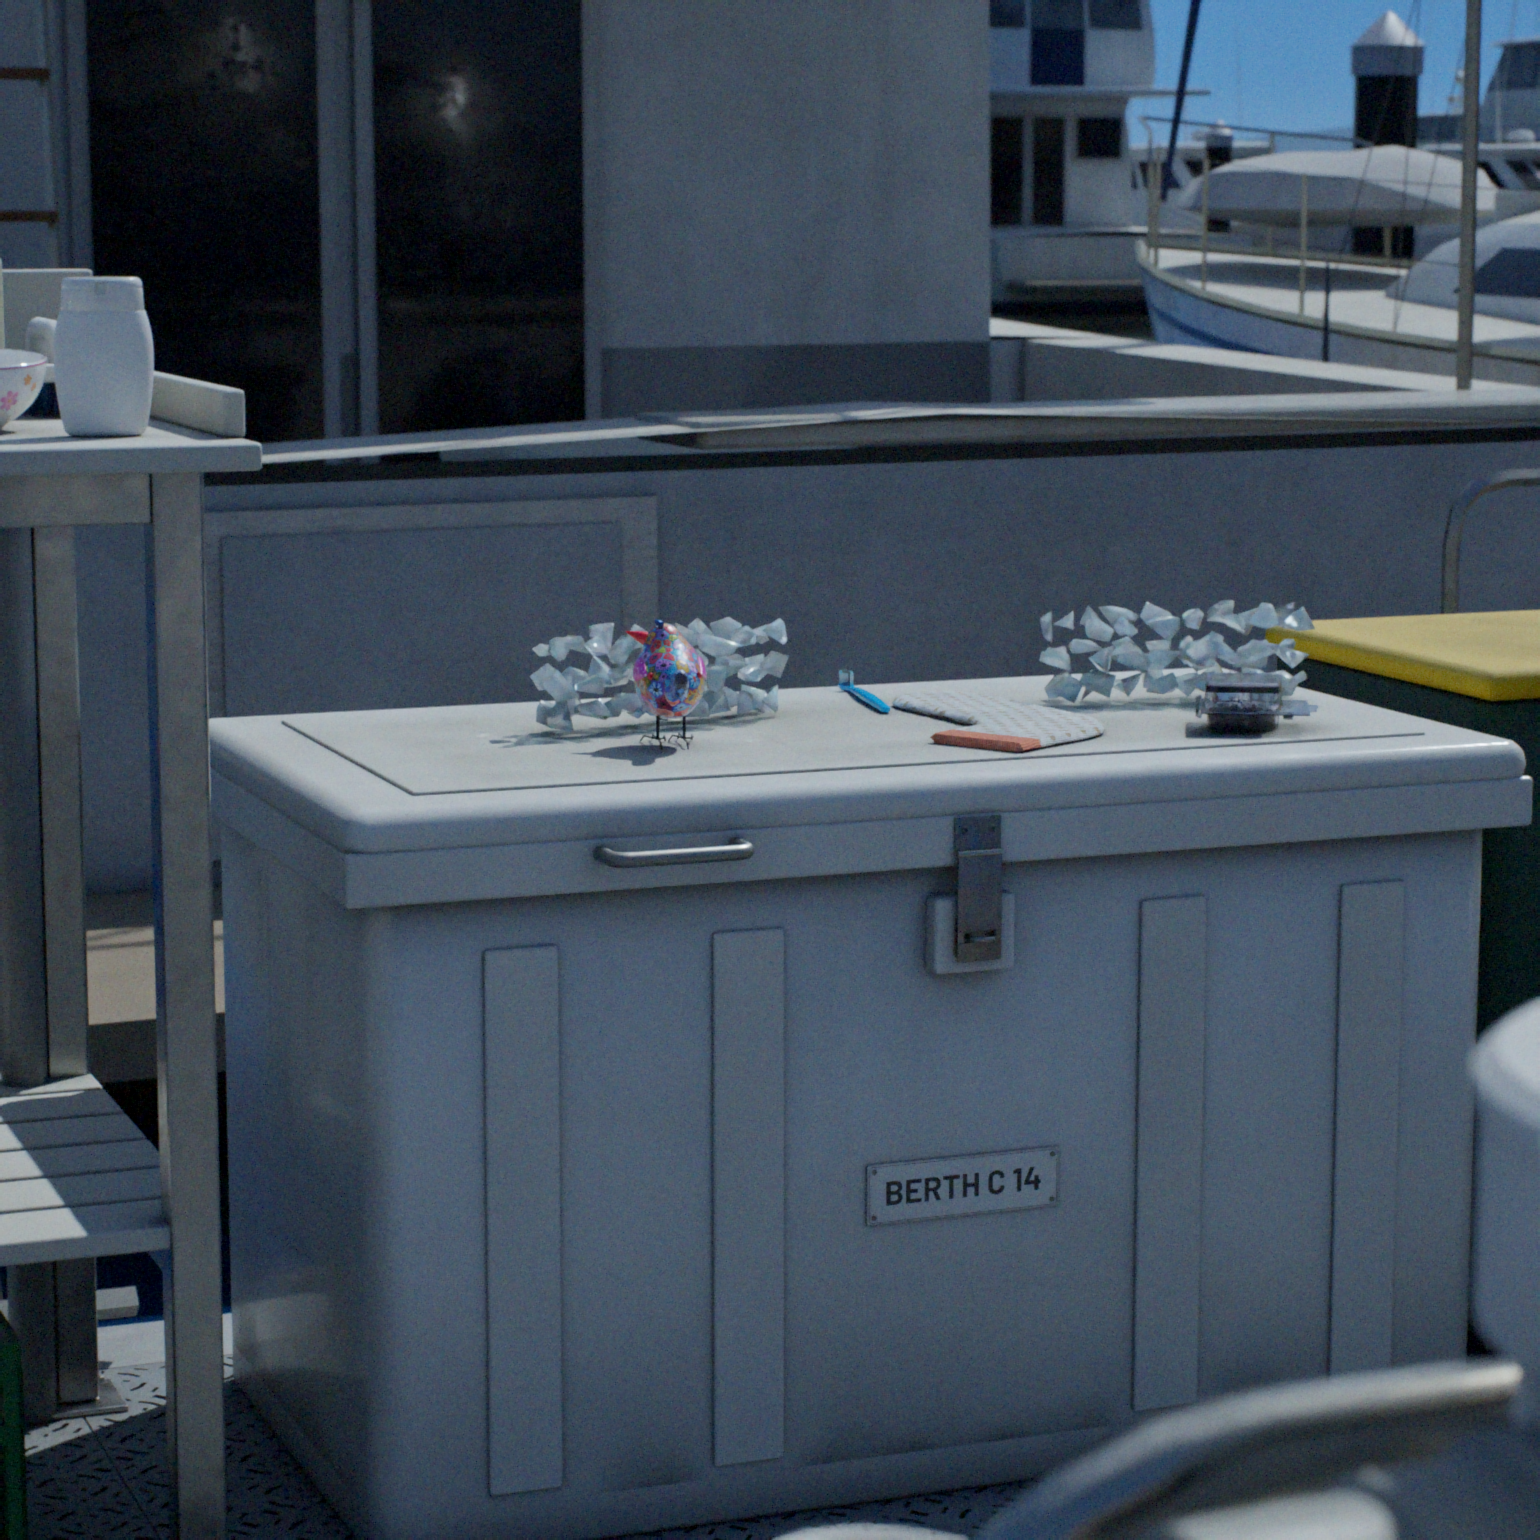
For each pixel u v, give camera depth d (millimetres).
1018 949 2976
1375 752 3056
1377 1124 3118
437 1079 2811
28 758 3110
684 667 3009
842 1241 2956
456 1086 2817
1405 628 3542
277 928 3045
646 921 2855
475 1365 2856
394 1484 2849
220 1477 2760
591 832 2805
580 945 2838
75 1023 3181
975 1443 3026
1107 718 3207
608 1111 2866
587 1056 2853
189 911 2690
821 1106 2932
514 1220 2845
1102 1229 3041
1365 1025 3100
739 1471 2951
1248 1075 3071
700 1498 2942
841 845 2882
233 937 3201
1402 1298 3158
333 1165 2912
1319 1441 776
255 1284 3195
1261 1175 3089
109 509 2630
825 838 2876
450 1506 2865
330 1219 2930
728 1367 2929
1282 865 3054
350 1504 2920
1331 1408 781
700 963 2876
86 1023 3185
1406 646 3401
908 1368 2994
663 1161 2889
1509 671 3238
